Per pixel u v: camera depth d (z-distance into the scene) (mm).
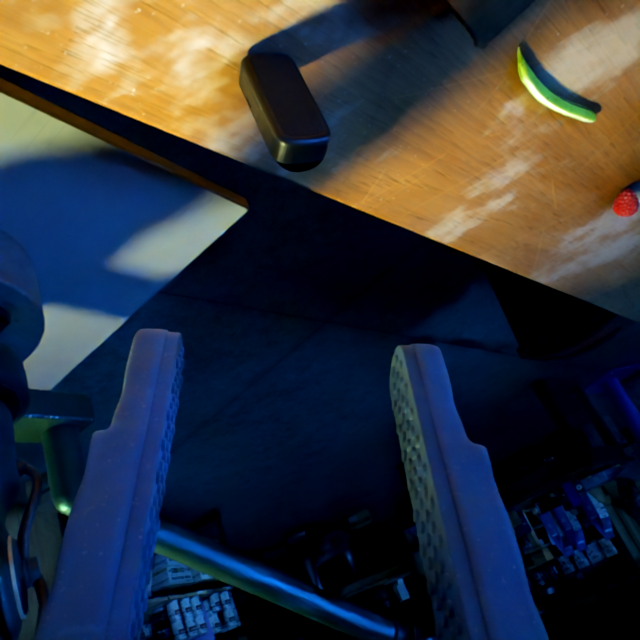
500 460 7080
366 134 366
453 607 115
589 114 418
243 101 313
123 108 291
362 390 3448
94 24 253
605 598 6675
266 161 355
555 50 364
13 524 2960
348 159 379
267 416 3258
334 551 6228
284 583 520
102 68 270
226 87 302
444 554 121
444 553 121
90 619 100
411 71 337
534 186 485
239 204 464
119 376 2347
